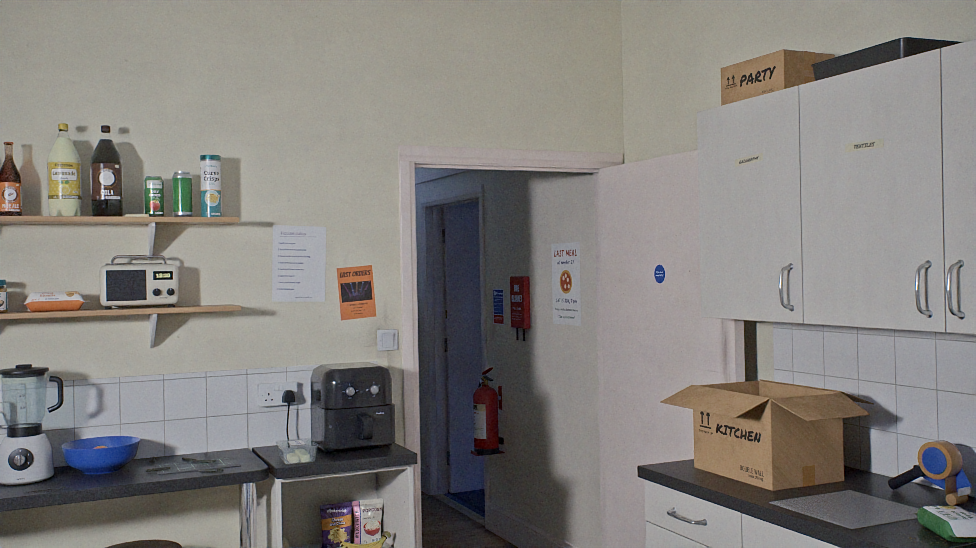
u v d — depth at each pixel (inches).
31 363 132.00
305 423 147.27
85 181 135.04
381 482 148.99
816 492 110.55
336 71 150.20
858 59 106.71
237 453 139.32
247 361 144.03
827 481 115.05
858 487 112.71
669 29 158.90
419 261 270.21
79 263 134.60
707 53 149.81
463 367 266.79
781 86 119.19
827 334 127.21
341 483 149.05
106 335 135.95
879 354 119.32
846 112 106.62
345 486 149.31
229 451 141.04
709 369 141.90
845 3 123.86
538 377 204.35
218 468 128.70
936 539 91.45
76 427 133.96
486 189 227.31
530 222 206.51
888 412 118.24
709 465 122.22
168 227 139.54
